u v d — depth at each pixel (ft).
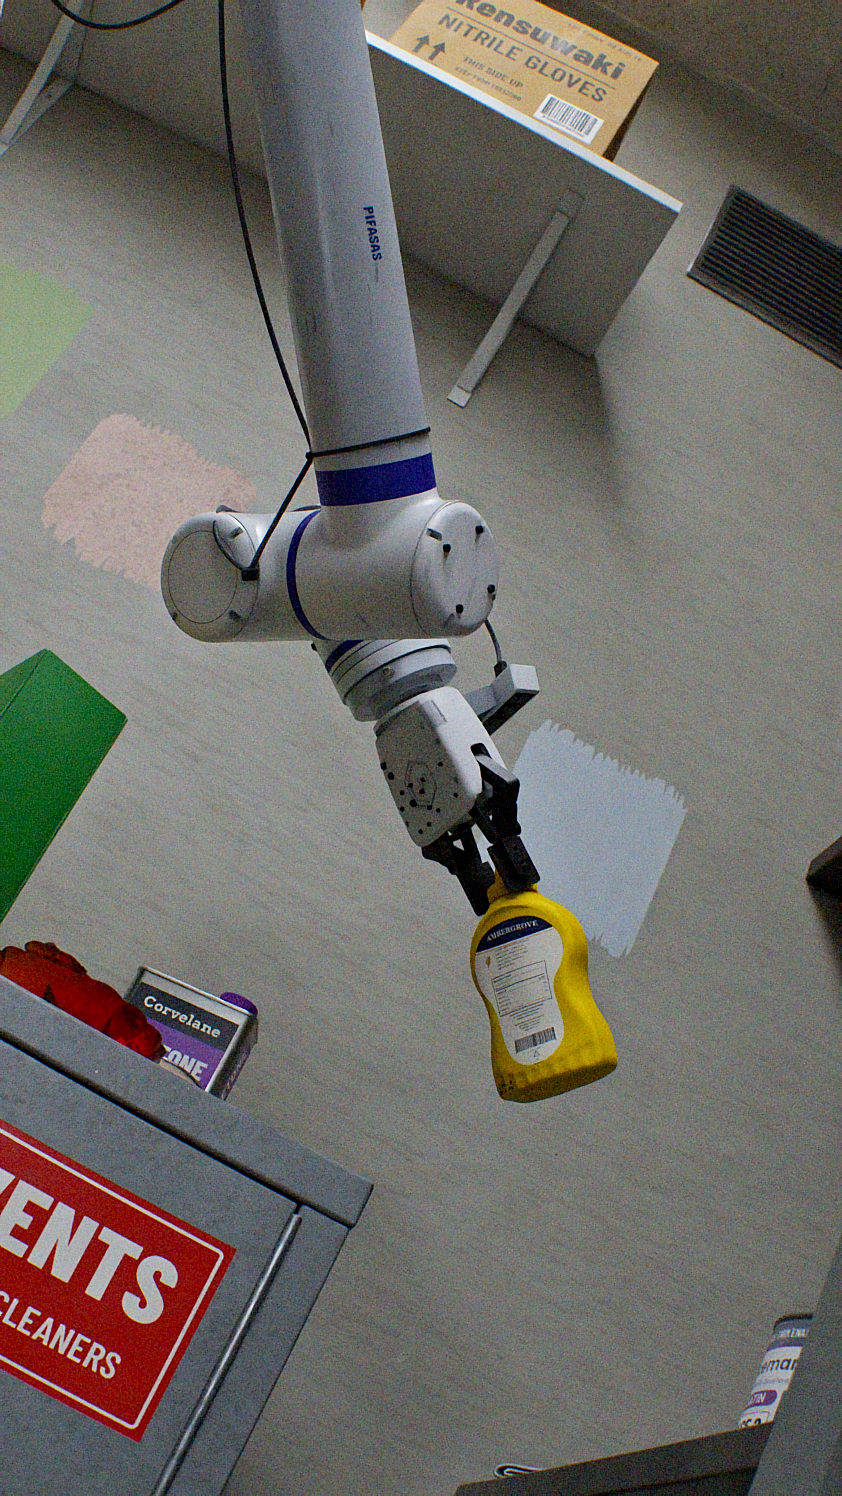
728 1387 5.470
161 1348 3.564
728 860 6.404
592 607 6.739
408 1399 5.154
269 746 6.040
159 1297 3.614
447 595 4.030
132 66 7.015
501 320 6.980
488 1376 5.261
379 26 7.987
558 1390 5.305
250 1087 5.469
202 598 4.301
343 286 3.909
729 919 6.290
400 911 5.908
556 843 6.212
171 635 6.119
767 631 6.959
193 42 6.790
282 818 5.931
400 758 4.634
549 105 6.692
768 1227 5.780
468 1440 5.146
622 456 7.146
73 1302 3.552
